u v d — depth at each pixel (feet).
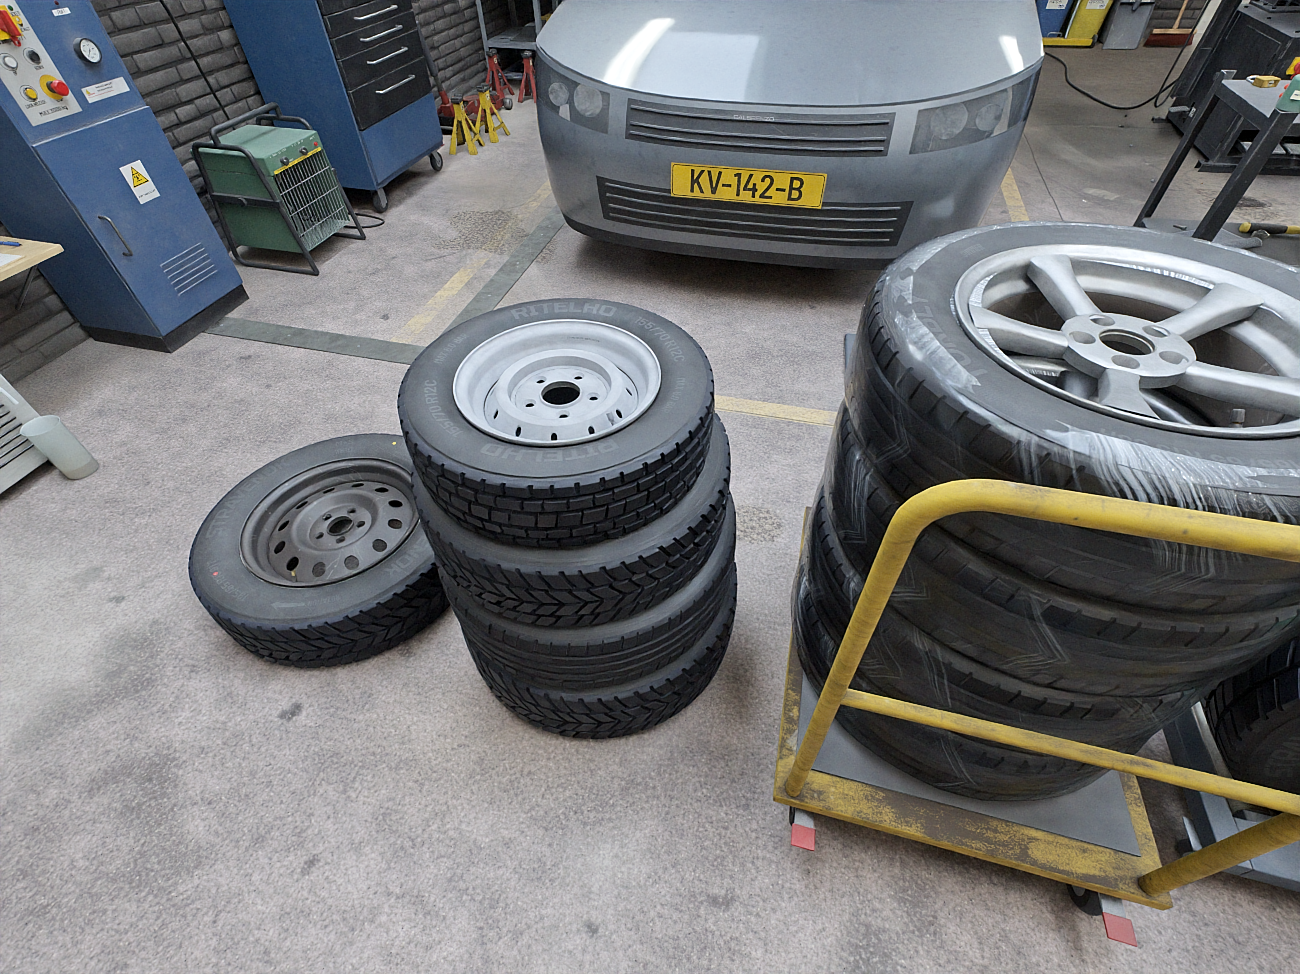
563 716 3.999
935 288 2.693
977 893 3.670
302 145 8.562
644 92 6.844
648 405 3.177
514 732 4.350
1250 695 3.208
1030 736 2.561
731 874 3.742
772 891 3.681
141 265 7.131
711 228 7.477
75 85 6.326
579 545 3.139
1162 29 17.071
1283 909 3.628
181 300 7.638
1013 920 3.582
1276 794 2.411
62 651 4.860
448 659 4.748
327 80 9.111
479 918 3.611
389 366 7.459
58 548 5.570
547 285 8.800
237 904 3.687
